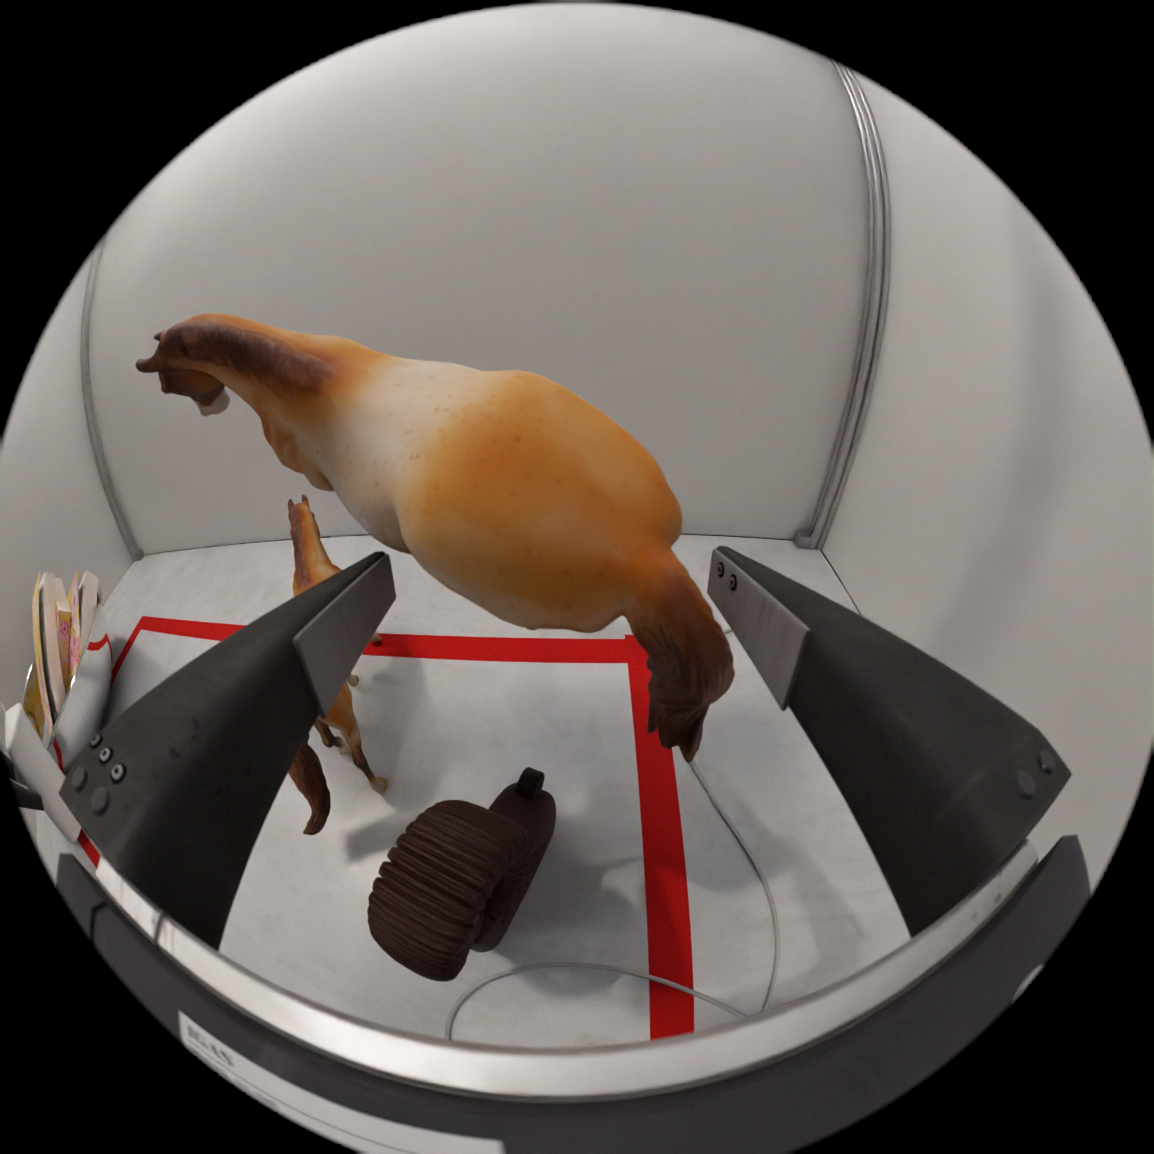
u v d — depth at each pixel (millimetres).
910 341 247
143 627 354
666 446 425
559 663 356
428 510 69
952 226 100
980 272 106
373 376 79
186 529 466
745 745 295
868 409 351
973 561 224
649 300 317
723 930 191
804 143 148
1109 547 62
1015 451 154
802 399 374
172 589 416
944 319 186
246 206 160
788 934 180
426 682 336
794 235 245
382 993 145
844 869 208
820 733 58
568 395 78
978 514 213
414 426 73
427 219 247
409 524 72
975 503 215
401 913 95
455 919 96
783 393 373
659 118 164
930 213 116
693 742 140
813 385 361
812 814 246
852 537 416
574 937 193
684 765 286
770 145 165
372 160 178
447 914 96
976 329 151
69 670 186
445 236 264
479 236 268
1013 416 146
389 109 123
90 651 198
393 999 144
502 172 218
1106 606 68
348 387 77
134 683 285
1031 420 126
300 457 94
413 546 73
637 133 182
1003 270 75
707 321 328
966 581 234
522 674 347
